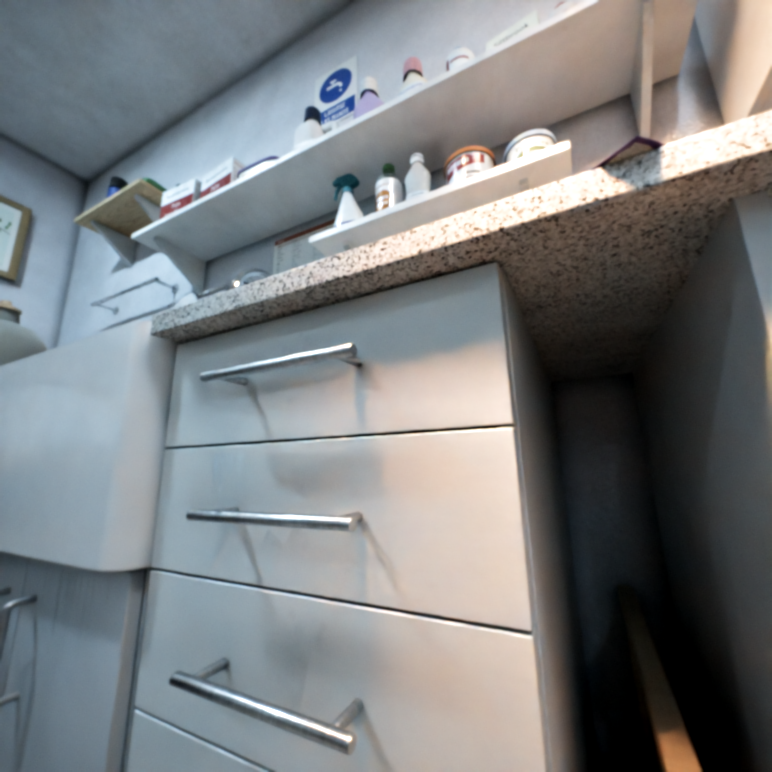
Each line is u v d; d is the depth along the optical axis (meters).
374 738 0.281
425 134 0.962
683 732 0.323
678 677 0.638
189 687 0.318
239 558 0.377
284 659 0.330
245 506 0.387
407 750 0.269
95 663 0.440
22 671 0.508
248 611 0.359
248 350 0.432
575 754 0.370
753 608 0.305
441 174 1.073
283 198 1.179
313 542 0.340
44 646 0.495
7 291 1.887
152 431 0.469
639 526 0.704
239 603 0.366
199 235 1.355
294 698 0.319
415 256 0.307
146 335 0.488
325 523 0.287
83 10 1.426
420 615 0.287
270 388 0.404
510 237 0.284
